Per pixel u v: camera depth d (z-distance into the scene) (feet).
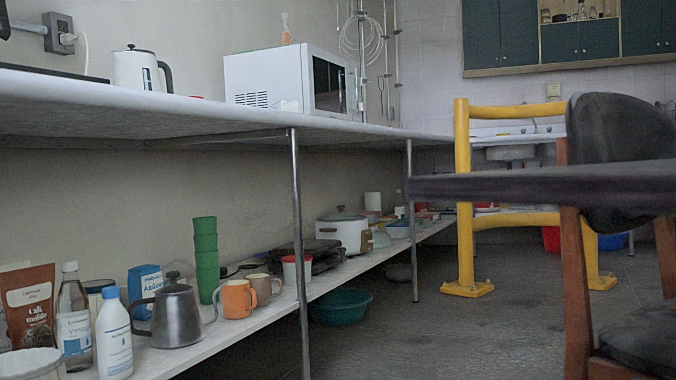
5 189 4.558
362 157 12.162
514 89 14.176
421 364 6.132
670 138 3.304
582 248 2.729
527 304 8.420
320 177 10.150
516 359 6.144
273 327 7.849
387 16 14.042
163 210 6.288
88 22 5.380
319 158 10.130
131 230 5.831
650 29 12.429
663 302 3.117
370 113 12.705
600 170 1.397
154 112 3.382
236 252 7.606
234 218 7.581
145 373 3.491
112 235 5.592
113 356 3.335
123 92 3.042
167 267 6.326
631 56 12.553
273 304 5.118
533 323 7.444
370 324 7.765
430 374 5.831
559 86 13.704
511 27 13.111
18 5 4.705
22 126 3.846
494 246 14.159
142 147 5.892
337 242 6.879
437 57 14.575
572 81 13.846
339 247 6.625
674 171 1.094
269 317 4.699
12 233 4.605
